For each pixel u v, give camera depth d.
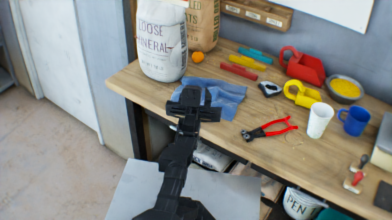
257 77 1.312
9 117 2.418
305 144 1.050
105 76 1.702
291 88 1.282
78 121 2.406
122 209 0.973
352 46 1.218
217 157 1.797
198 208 0.841
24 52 2.280
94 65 1.710
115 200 0.997
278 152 1.024
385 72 1.178
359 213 0.868
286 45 1.415
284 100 1.223
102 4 1.388
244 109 1.180
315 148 1.036
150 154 2.058
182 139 0.786
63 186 1.946
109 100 1.816
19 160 2.084
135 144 1.556
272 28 1.410
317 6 1.202
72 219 1.769
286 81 1.318
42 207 1.812
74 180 1.988
